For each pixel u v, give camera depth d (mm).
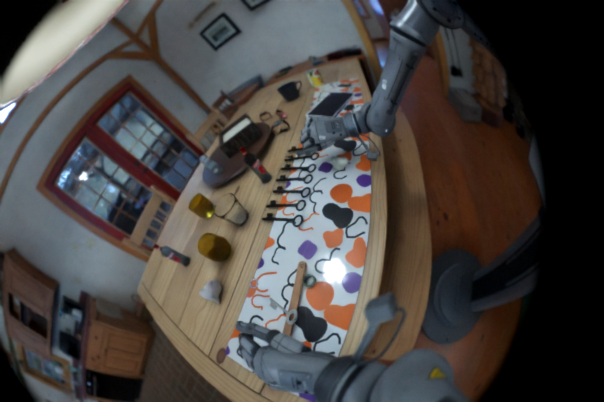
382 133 312
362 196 378
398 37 110
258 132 730
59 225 1132
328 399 85
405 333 338
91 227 1484
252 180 668
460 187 643
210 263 565
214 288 446
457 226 596
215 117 1432
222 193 745
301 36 1232
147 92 1853
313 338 282
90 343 889
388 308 94
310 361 133
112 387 857
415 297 379
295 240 429
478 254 414
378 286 267
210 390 930
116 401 792
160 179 2238
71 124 1102
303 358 139
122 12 764
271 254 448
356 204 378
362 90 583
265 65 1735
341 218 385
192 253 653
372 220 339
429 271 383
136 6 759
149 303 665
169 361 1296
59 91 769
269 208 541
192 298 528
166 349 1409
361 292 282
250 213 579
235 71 1924
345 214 384
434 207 761
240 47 1557
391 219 566
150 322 1796
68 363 709
